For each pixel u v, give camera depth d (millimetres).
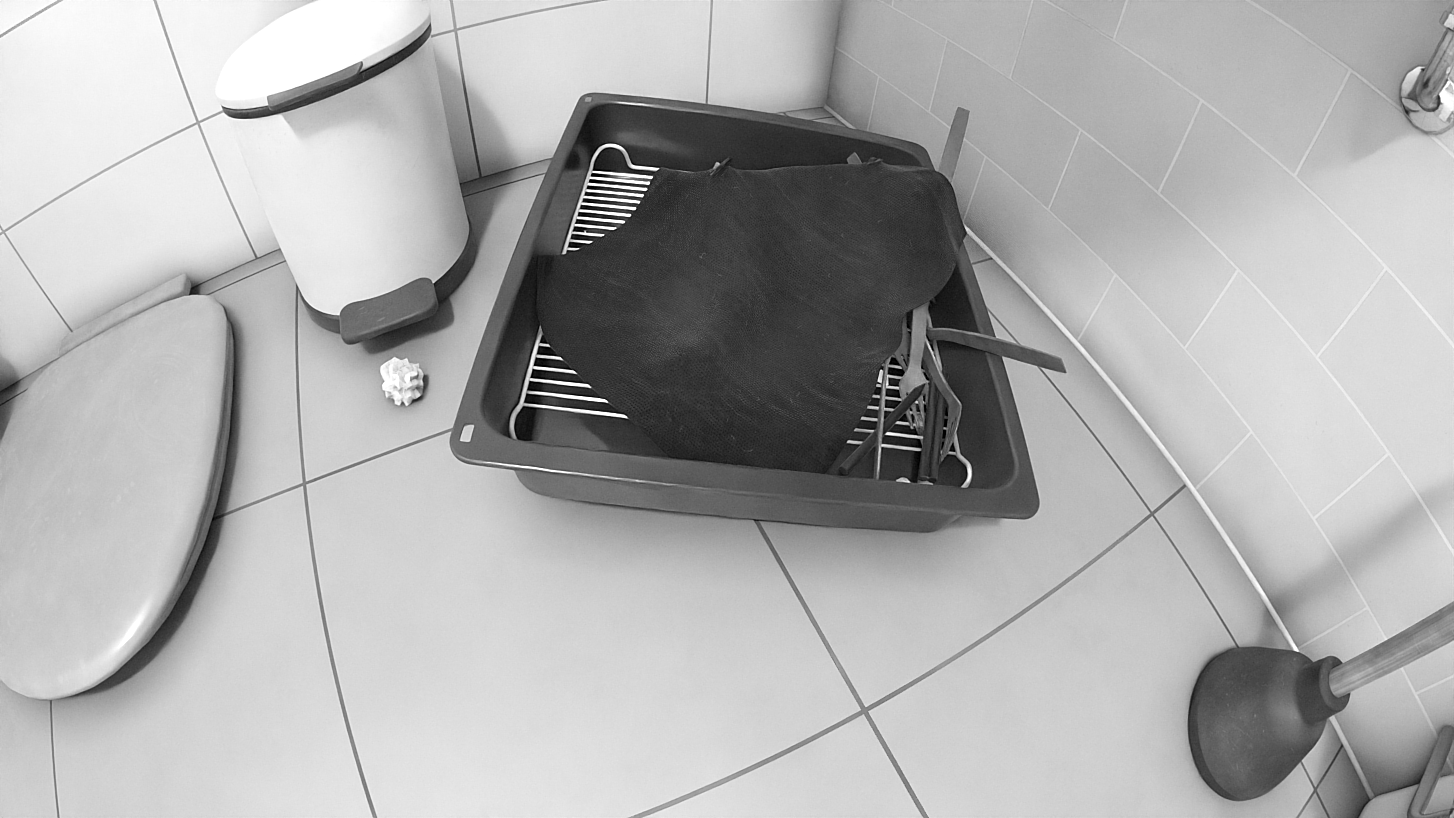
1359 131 250
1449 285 218
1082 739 377
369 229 491
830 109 859
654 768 372
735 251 534
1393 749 284
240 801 319
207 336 518
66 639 316
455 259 598
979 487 450
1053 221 581
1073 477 512
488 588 439
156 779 311
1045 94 522
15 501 379
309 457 492
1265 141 329
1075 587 451
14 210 398
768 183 544
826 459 468
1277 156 324
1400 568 289
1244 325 407
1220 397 451
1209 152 383
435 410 527
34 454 413
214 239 595
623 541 467
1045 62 503
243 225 606
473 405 383
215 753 336
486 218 683
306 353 561
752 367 507
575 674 407
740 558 463
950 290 542
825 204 560
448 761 363
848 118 833
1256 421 418
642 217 584
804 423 477
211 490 442
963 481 474
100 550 366
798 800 362
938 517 439
